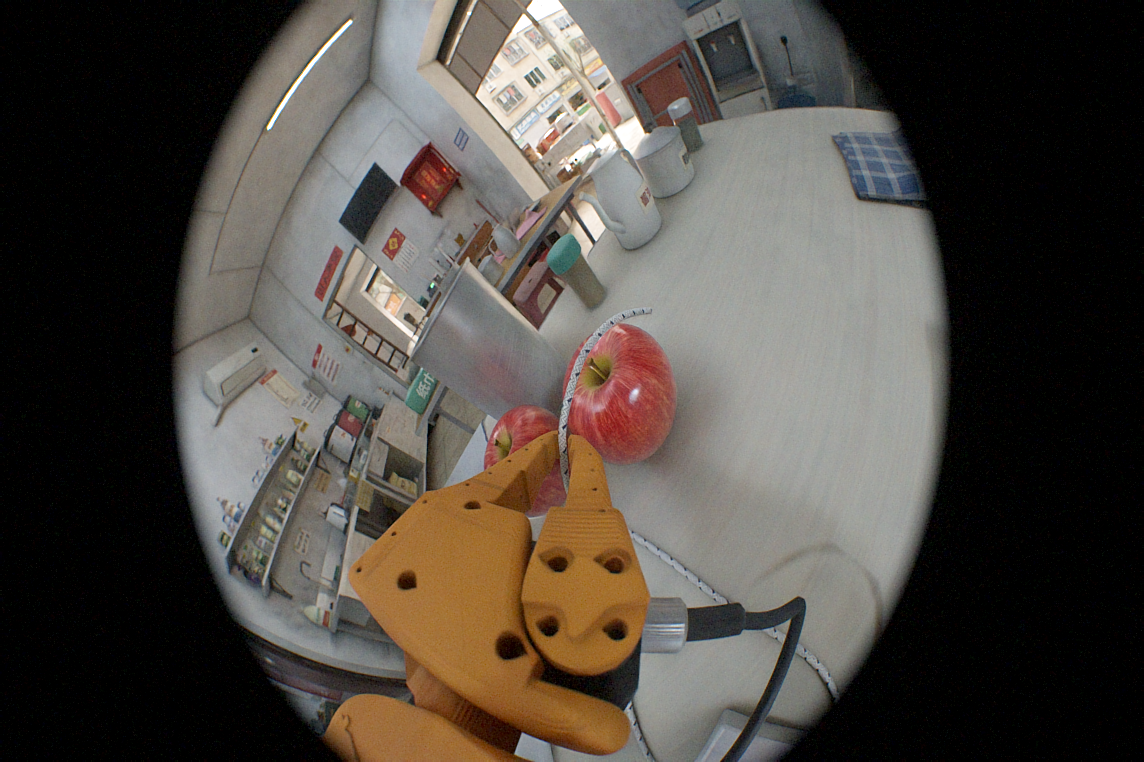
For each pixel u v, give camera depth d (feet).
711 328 0.524
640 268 0.839
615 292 0.882
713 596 0.260
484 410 0.743
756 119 0.680
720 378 0.455
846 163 0.260
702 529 0.346
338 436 5.411
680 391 0.520
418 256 7.791
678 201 0.857
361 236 6.083
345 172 5.157
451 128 5.996
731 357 0.453
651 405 0.366
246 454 2.188
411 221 7.243
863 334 0.208
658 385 0.373
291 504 2.692
